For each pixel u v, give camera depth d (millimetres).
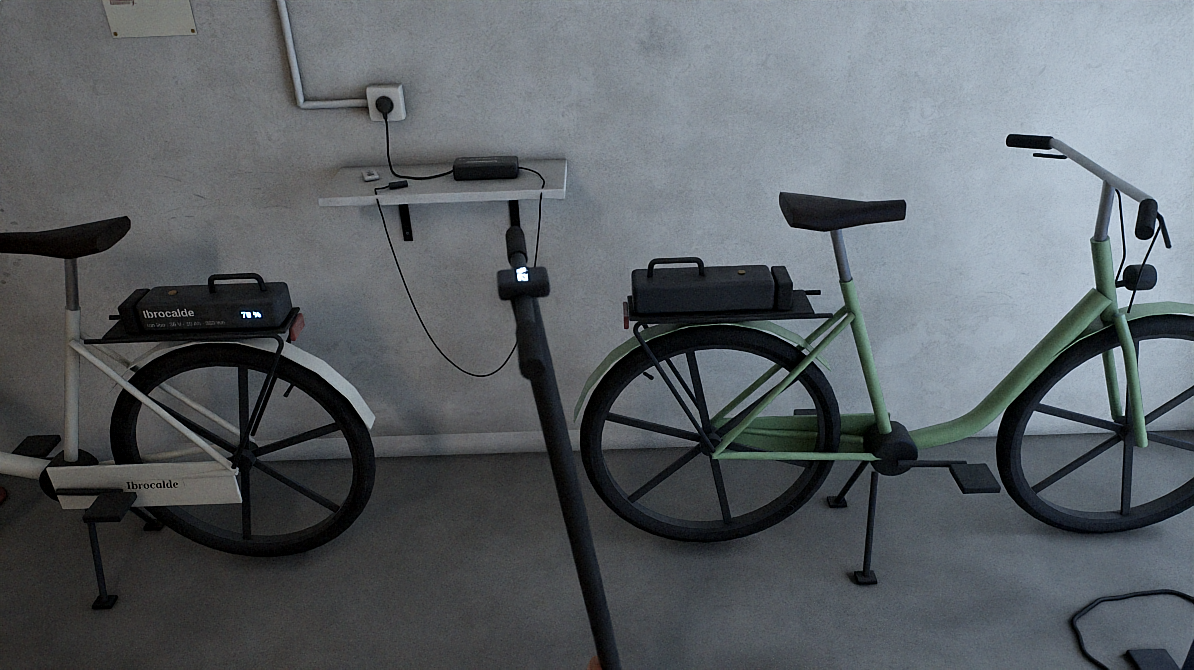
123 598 2309
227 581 2350
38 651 2162
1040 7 2178
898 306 2571
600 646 1645
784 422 2283
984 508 2497
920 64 2242
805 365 2091
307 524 2541
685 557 2368
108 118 2291
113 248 2465
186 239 2453
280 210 2415
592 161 2356
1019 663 2027
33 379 2666
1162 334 2088
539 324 1314
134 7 2159
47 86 2250
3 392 2687
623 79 2254
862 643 2093
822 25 2194
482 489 2652
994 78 2260
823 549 2376
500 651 2111
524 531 2481
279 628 2199
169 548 2472
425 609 2237
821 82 2261
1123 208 2432
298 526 2534
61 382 2672
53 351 2620
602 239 2463
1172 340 2633
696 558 2363
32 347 2613
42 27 2182
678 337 2082
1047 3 2174
